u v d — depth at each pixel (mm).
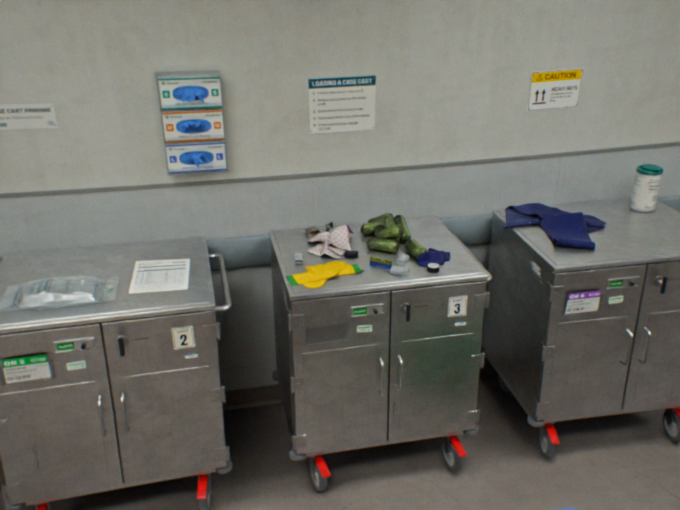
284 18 3157
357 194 3556
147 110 3196
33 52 3022
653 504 3326
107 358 2849
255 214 3489
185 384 2966
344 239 3275
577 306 3207
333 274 3026
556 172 3734
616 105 3651
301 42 3211
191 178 3355
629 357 3328
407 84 3385
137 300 2873
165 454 3082
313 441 3218
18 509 3041
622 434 3727
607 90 3608
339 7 3185
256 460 3551
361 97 3362
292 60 3233
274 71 3236
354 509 3272
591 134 3688
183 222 3432
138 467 3080
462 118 3509
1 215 3257
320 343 3022
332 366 3079
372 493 3355
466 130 3539
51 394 2860
